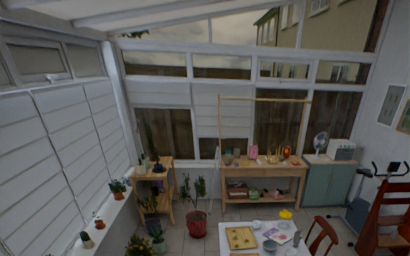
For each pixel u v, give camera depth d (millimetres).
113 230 2746
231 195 3943
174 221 3637
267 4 2994
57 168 1971
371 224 2935
